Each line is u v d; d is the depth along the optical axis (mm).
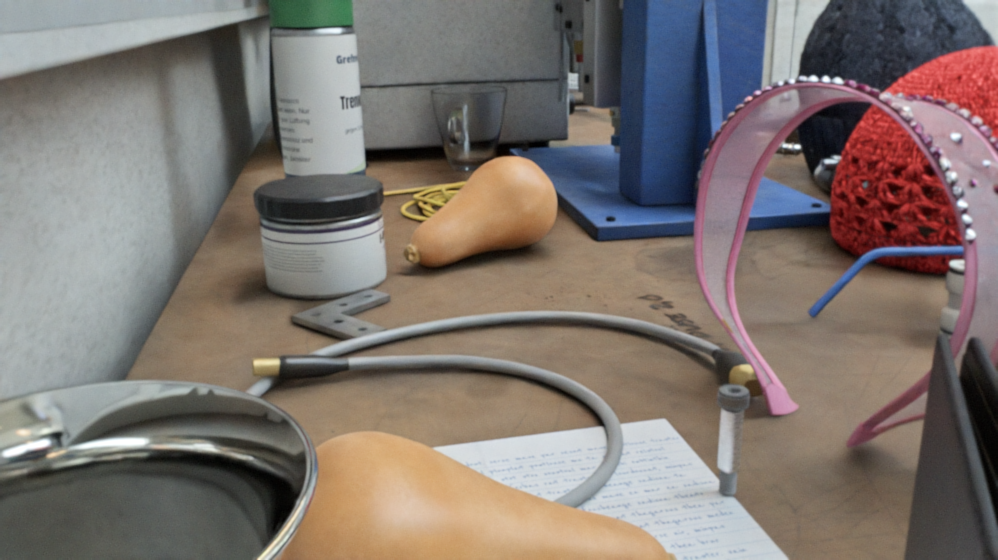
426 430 380
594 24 756
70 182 447
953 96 556
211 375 442
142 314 572
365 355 462
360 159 707
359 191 543
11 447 166
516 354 458
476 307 529
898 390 407
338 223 536
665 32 671
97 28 325
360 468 220
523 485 335
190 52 827
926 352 448
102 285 488
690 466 345
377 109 976
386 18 948
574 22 849
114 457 171
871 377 421
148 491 173
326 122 676
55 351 407
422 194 825
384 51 958
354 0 936
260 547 161
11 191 370
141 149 604
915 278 561
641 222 666
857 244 601
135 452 171
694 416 387
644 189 708
